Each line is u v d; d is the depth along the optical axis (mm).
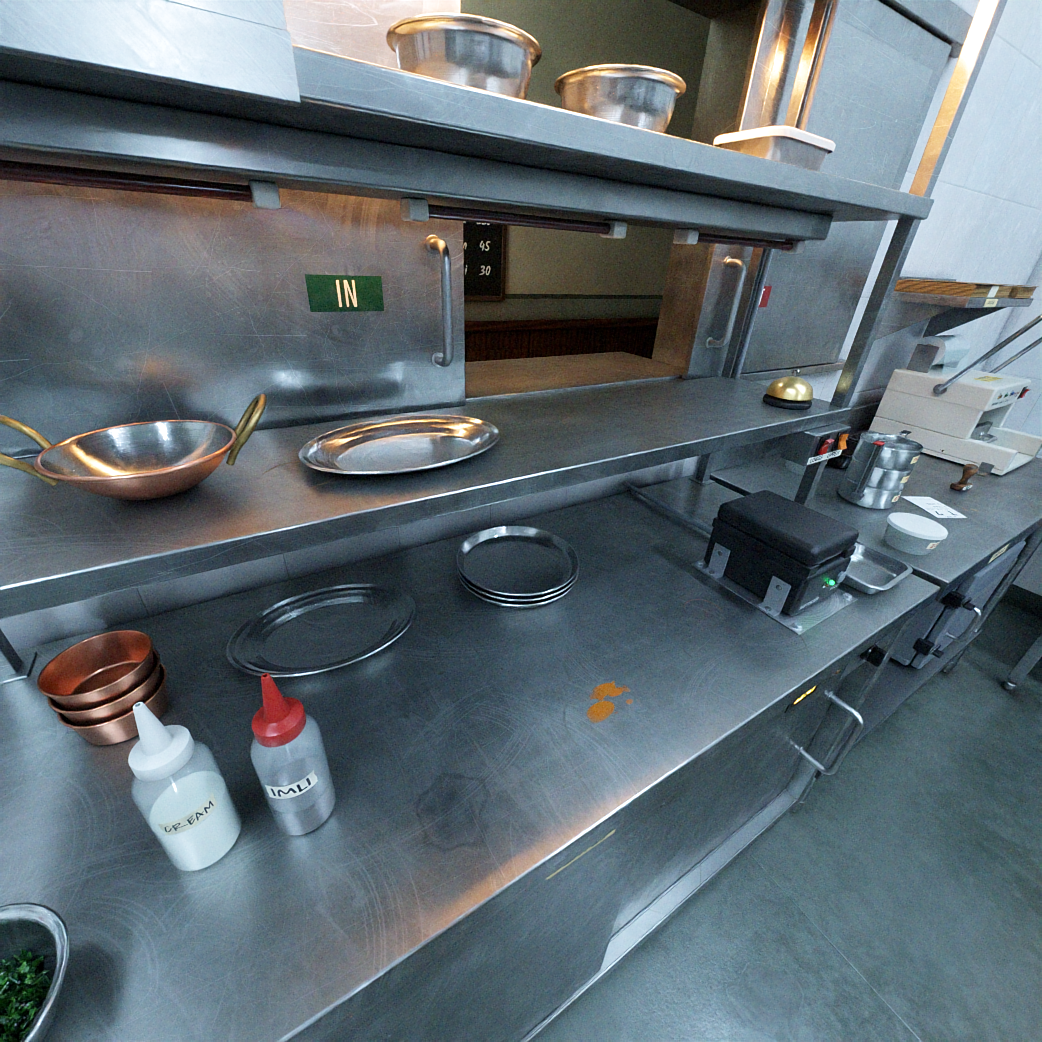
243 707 575
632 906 922
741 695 629
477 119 368
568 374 1050
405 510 489
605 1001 987
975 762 1518
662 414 809
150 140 343
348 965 374
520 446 641
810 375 1422
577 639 706
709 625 748
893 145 1103
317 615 722
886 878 1214
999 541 1036
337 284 634
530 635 708
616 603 784
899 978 1042
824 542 727
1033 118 1446
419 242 664
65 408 545
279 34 283
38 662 620
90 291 514
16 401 521
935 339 1467
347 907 406
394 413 755
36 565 364
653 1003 988
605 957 918
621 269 2602
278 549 436
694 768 561
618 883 703
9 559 369
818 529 762
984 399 1363
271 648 659
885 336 1559
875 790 1419
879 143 1075
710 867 1064
